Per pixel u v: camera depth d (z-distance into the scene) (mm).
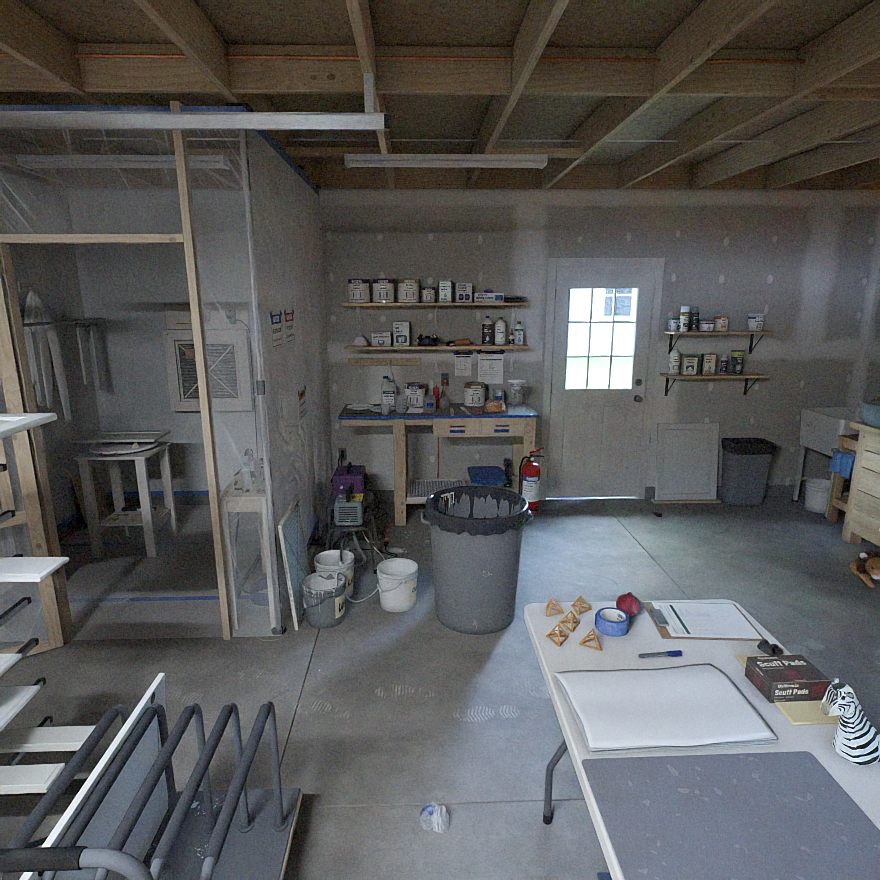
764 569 4030
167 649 3141
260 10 2182
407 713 2652
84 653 3108
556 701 1610
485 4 2144
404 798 2204
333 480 4436
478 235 4858
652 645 1856
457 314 5004
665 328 5088
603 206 4835
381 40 2442
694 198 4842
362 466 4672
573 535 4613
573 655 1806
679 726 1476
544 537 4577
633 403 5237
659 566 4080
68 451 4729
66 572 4021
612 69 2539
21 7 2109
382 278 4723
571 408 5238
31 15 2164
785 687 1582
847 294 5068
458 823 2099
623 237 4898
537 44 2033
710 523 4845
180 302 4910
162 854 1285
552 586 3805
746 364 5185
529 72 2288
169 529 4612
